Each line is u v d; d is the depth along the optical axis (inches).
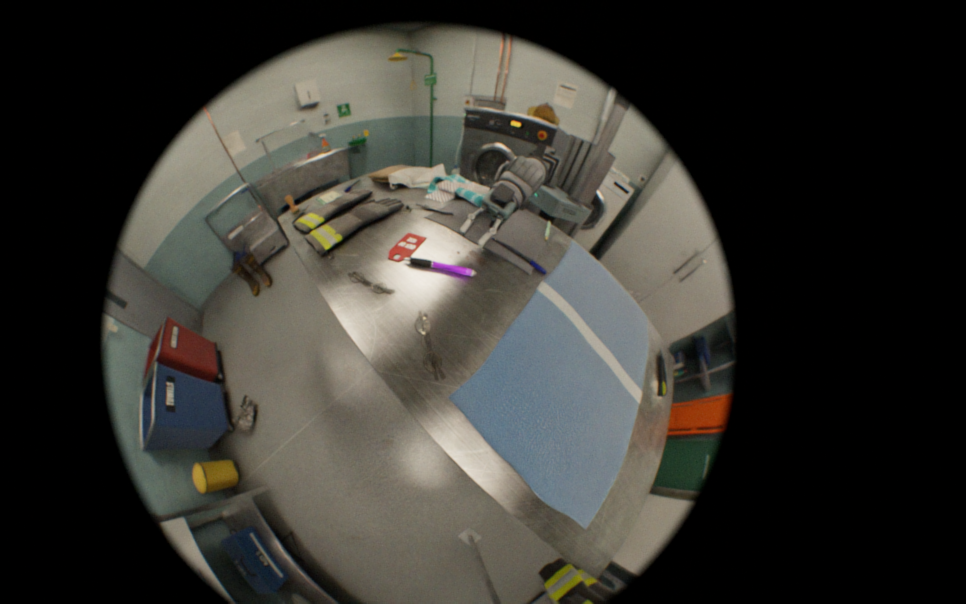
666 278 19.10
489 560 22.81
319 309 52.53
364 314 10.46
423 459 35.72
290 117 27.56
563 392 8.05
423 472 34.47
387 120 55.16
